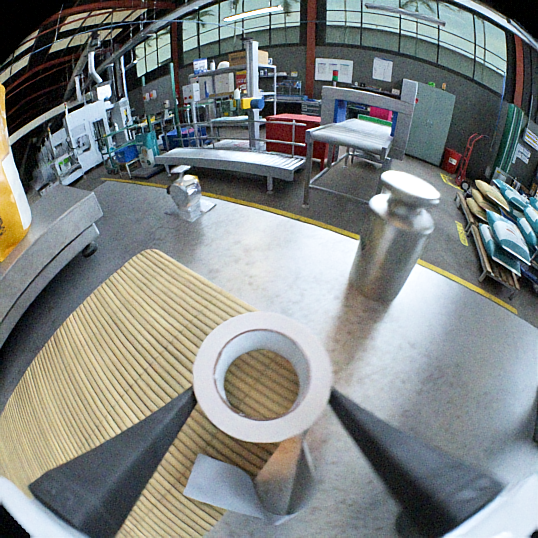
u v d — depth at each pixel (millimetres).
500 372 143
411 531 62
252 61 1575
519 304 1210
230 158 2162
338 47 2879
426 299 210
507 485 56
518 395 119
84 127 2918
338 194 1700
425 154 3555
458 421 123
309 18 2409
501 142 2292
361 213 1930
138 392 142
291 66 3700
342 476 110
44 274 184
